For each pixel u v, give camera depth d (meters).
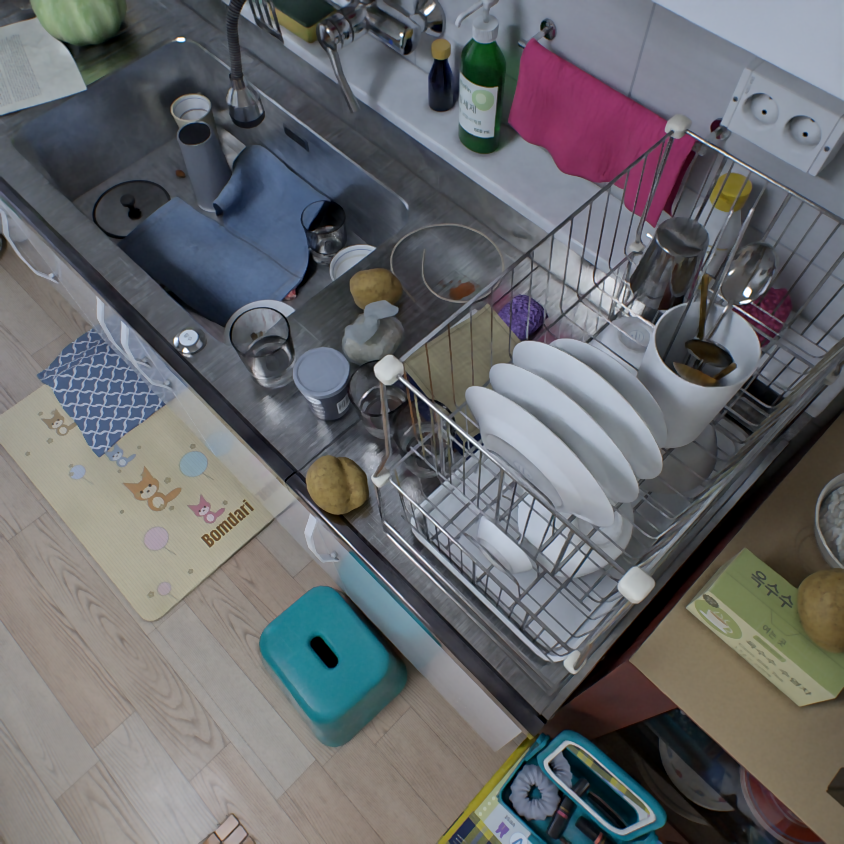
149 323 1.107
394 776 1.577
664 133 0.862
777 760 0.725
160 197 1.476
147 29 1.426
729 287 0.628
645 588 0.511
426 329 1.092
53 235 1.184
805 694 0.718
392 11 1.073
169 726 1.634
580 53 0.948
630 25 0.869
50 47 1.402
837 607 0.653
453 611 0.898
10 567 1.812
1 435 1.969
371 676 1.500
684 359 0.674
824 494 0.789
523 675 0.862
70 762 1.607
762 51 0.472
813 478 0.860
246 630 1.726
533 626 0.884
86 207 1.474
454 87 1.174
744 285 0.623
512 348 1.066
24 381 2.059
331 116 1.307
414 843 1.520
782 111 0.760
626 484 0.594
